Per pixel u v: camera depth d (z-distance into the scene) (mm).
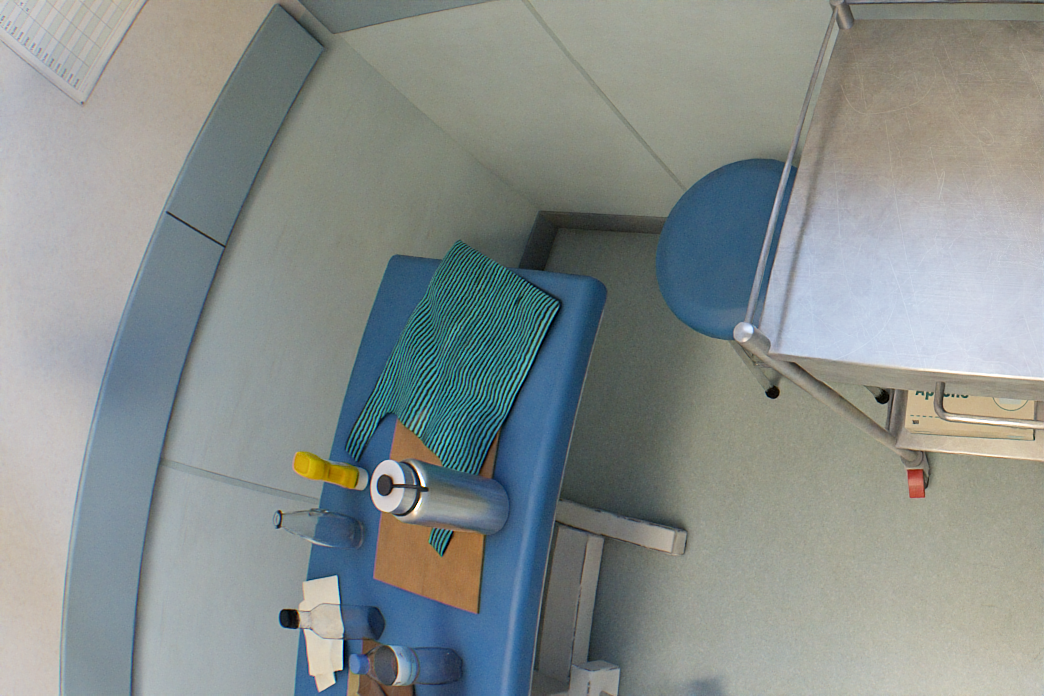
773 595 1339
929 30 820
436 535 822
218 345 719
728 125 1232
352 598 775
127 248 529
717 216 1093
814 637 1298
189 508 612
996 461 1450
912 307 668
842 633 1302
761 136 1261
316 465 749
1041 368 636
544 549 865
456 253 1043
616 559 1372
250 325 794
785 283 686
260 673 677
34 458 316
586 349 1001
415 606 779
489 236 1490
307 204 929
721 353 1584
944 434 1173
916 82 786
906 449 1258
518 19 952
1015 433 1121
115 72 474
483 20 950
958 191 720
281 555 803
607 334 1619
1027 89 772
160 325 586
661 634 1298
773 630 1305
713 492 1440
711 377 1559
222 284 732
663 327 1620
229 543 686
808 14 945
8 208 296
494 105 1197
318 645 714
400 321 1003
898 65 799
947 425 1132
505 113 1225
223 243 722
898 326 660
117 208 506
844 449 1475
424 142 1243
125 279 525
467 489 764
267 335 834
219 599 633
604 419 1521
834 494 1432
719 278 1045
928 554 1370
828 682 1255
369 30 953
